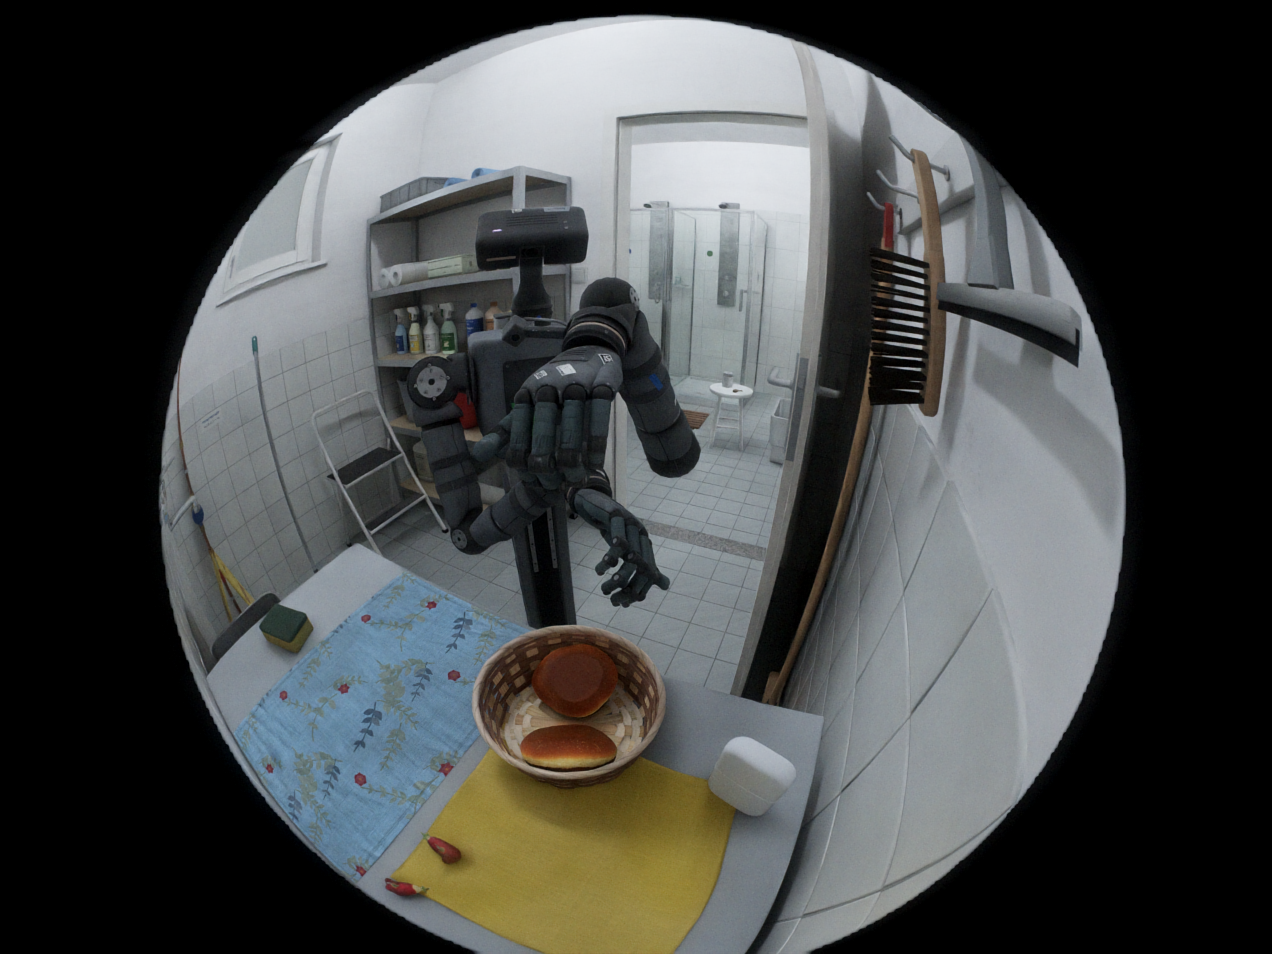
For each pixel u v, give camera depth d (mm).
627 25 965
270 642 481
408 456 2529
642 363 469
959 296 216
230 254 866
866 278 1172
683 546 2259
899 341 340
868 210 1076
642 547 503
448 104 1495
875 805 234
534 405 322
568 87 1323
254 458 1466
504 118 1499
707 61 1066
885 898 116
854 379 1285
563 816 353
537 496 645
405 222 1917
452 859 272
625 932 232
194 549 1102
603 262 1745
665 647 1670
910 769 209
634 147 3855
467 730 434
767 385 4713
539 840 325
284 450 1645
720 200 3889
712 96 1185
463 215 1867
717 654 1637
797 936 174
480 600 1854
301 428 1724
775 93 1080
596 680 459
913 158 239
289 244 1331
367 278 1818
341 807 294
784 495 971
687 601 1904
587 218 1677
